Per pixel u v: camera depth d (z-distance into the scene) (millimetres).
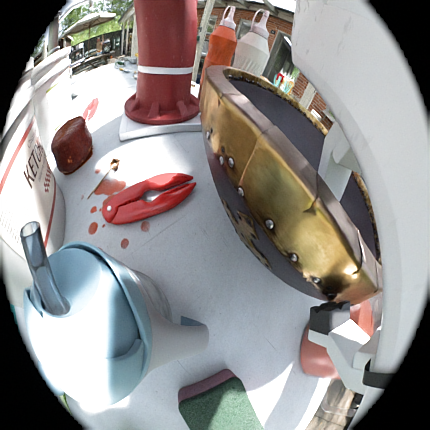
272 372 104
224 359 107
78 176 147
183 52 182
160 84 206
